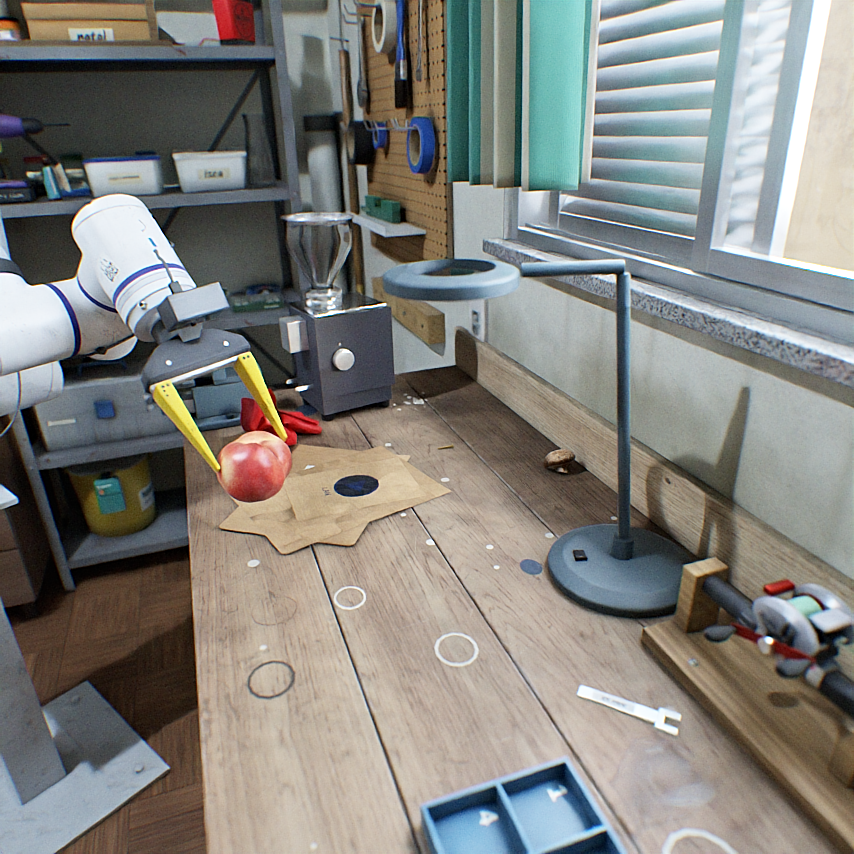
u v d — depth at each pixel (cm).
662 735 59.1
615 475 97.1
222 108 217.1
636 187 94.8
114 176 185.0
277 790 55.3
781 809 52.4
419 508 95.6
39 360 85.2
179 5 202.6
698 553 82.4
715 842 50.1
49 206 178.0
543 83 75.9
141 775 156.1
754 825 51.2
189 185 192.0
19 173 205.4
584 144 86.3
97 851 140.9
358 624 73.6
